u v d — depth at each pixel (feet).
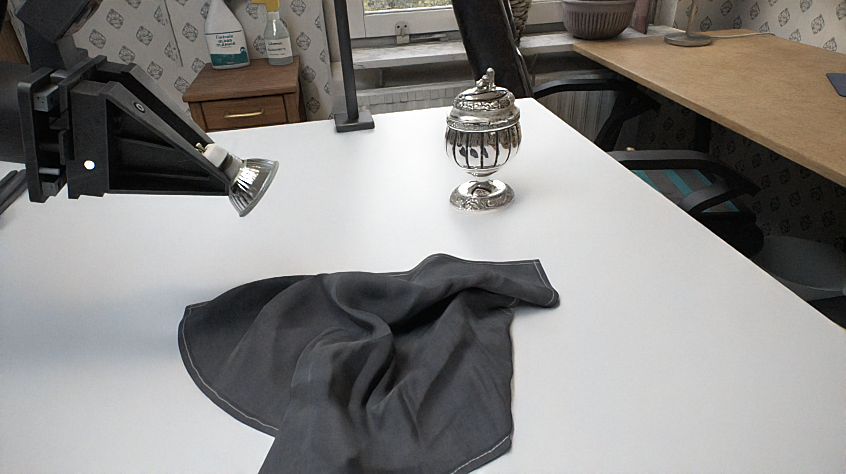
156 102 1.180
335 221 1.908
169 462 1.081
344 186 2.153
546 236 1.761
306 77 5.545
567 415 1.139
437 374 1.148
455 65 5.808
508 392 1.167
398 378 1.236
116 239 1.864
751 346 1.291
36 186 1.013
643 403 1.157
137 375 1.294
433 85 5.552
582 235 1.757
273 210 2.001
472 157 1.771
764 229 5.983
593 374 1.235
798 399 1.149
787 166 5.560
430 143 2.515
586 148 2.384
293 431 1.037
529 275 1.565
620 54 4.943
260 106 4.436
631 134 6.282
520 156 2.339
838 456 1.029
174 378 1.280
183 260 1.729
